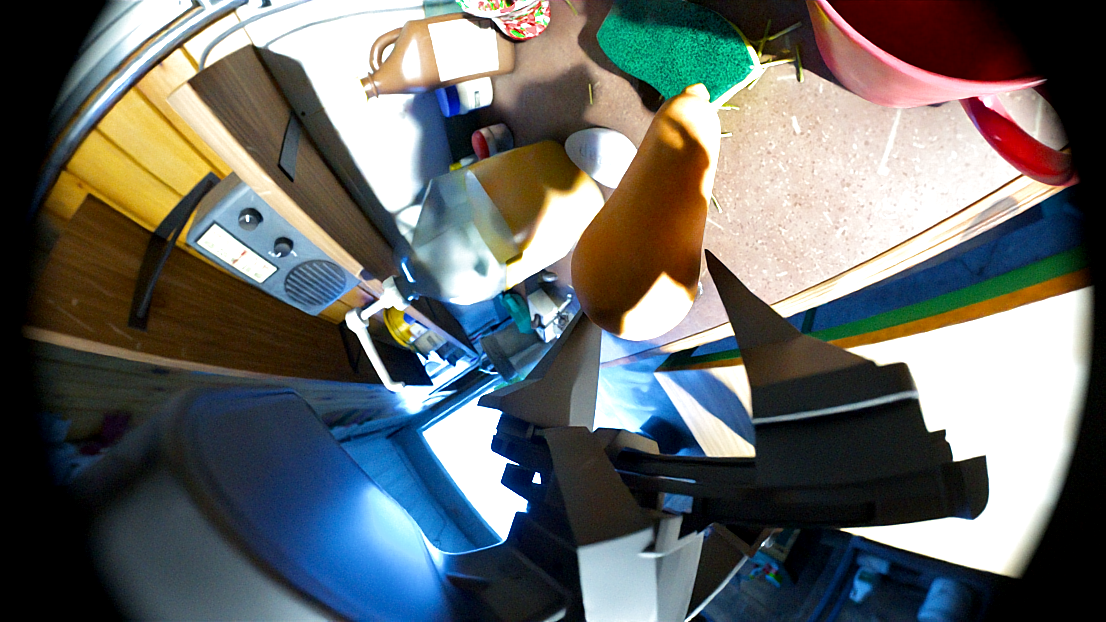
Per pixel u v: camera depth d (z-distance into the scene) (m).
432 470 3.126
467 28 0.154
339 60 0.159
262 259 0.184
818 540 0.701
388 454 2.710
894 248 0.053
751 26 0.055
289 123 0.151
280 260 0.211
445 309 1.073
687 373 0.317
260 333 0.278
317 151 0.240
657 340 0.332
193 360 0.114
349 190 0.348
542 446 0.092
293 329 0.391
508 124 0.333
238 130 0.068
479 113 0.386
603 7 0.106
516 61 0.220
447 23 0.139
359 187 0.363
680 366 0.343
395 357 0.969
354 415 1.403
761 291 0.156
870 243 0.066
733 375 0.235
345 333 0.638
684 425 2.121
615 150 0.178
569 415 0.109
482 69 0.206
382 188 0.406
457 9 0.186
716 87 0.085
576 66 0.169
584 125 0.217
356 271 0.292
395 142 0.343
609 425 5.192
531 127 0.292
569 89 0.197
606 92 0.169
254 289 0.293
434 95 0.312
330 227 0.225
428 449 3.241
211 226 0.103
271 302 0.340
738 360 0.229
